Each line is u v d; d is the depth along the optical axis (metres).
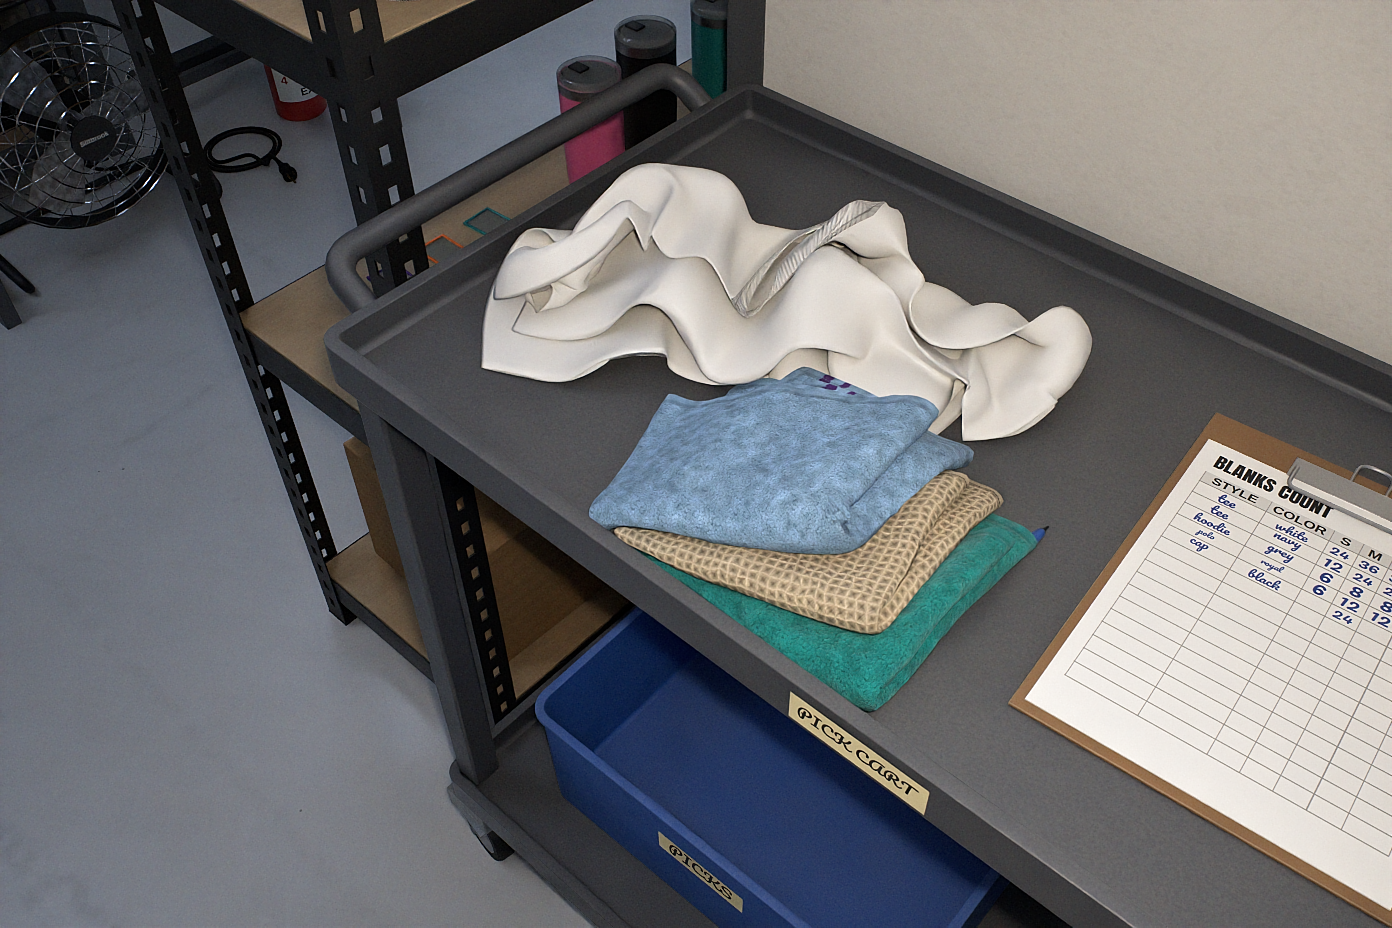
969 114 1.105
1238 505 0.873
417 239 1.089
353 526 1.955
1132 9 0.950
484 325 1.015
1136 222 1.050
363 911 1.530
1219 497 0.878
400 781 1.651
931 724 0.760
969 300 1.035
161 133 1.269
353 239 1.011
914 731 0.756
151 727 1.710
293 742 1.692
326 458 2.056
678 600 0.793
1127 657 0.787
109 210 2.431
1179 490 0.883
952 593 0.774
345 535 1.942
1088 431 0.930
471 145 2.692
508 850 1.527
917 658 0.775
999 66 1.057
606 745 1.477
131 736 1.700
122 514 1.975
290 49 0.996
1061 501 0.883
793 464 0.802
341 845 1.589
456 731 1.349
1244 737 0.747
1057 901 0.682
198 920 1.524
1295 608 0.812
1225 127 0.951
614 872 1.374
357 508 1.980
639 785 1.440
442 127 2.742
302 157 2.665
